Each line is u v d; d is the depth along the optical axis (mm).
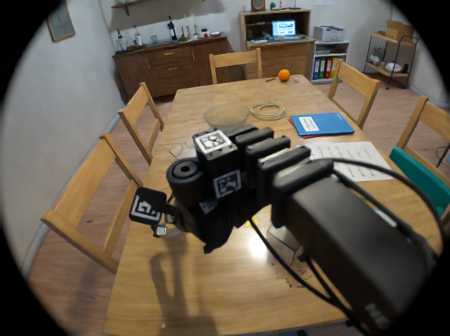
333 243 123
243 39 2747
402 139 840
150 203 297
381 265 105
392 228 121
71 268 1251
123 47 2657
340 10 2741
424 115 721
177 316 398
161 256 507
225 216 253
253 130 242
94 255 570
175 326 383
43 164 1576
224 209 251
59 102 1814
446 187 615
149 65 2767
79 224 1538
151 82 2926
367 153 709
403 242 113
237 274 455
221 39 2610
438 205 652
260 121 961
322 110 980
